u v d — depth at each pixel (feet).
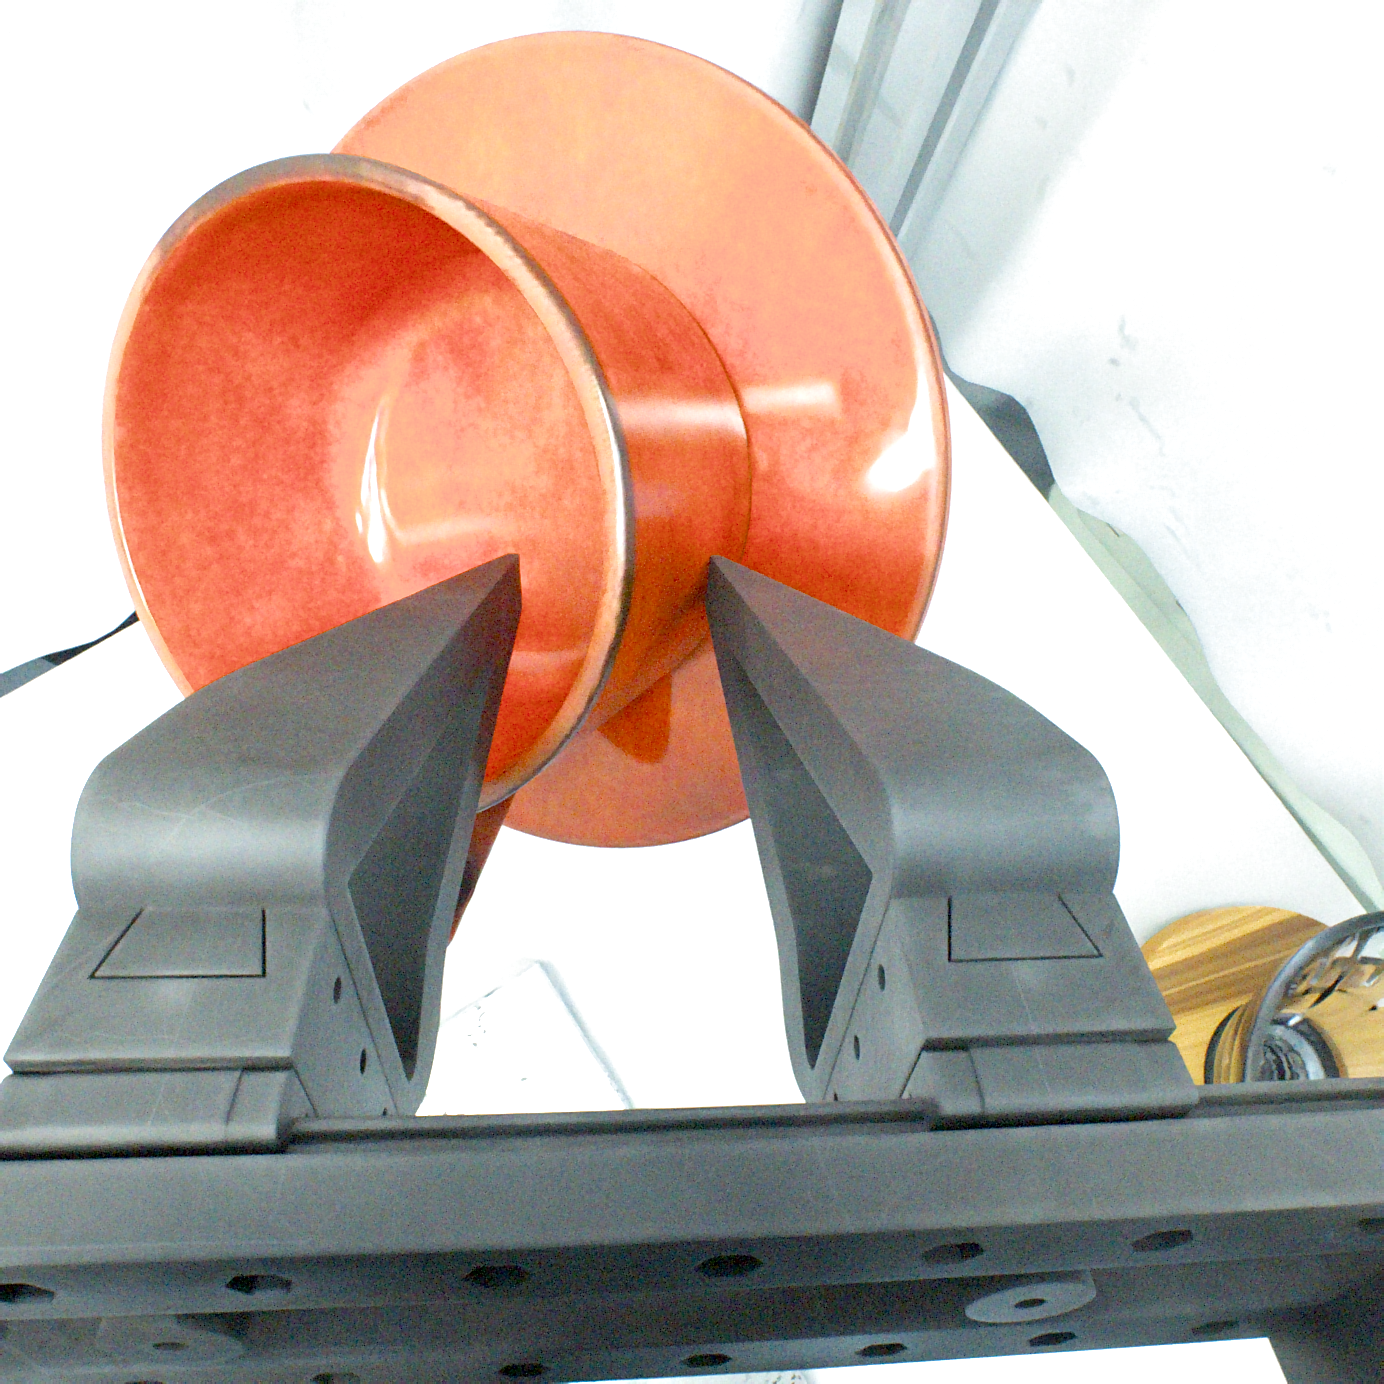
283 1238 0.184
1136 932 1.171
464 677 0.366
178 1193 0.189
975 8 0.860
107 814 0.228
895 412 0.478
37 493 0.900
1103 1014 0.225
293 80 0.693
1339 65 0.766
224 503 0.522
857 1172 0.200
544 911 1.114
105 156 0.697
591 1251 0.189
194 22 0.609
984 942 0.239
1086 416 1.220
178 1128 0.196
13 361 0.785
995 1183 0.199
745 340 0.498
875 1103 0.220
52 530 0.953
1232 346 0.962
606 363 0.365
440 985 0.363
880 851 0.253
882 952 0.256
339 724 0.267
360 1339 0.238
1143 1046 0.223
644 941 1.116
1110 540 2.958
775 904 0.378
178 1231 0.184
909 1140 0.205
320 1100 0.230
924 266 1.330
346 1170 0.194
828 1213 0.193
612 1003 1.095
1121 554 2.949
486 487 0.565
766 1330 0.244
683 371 0.442
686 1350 0.244
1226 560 1.179
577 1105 1.027
